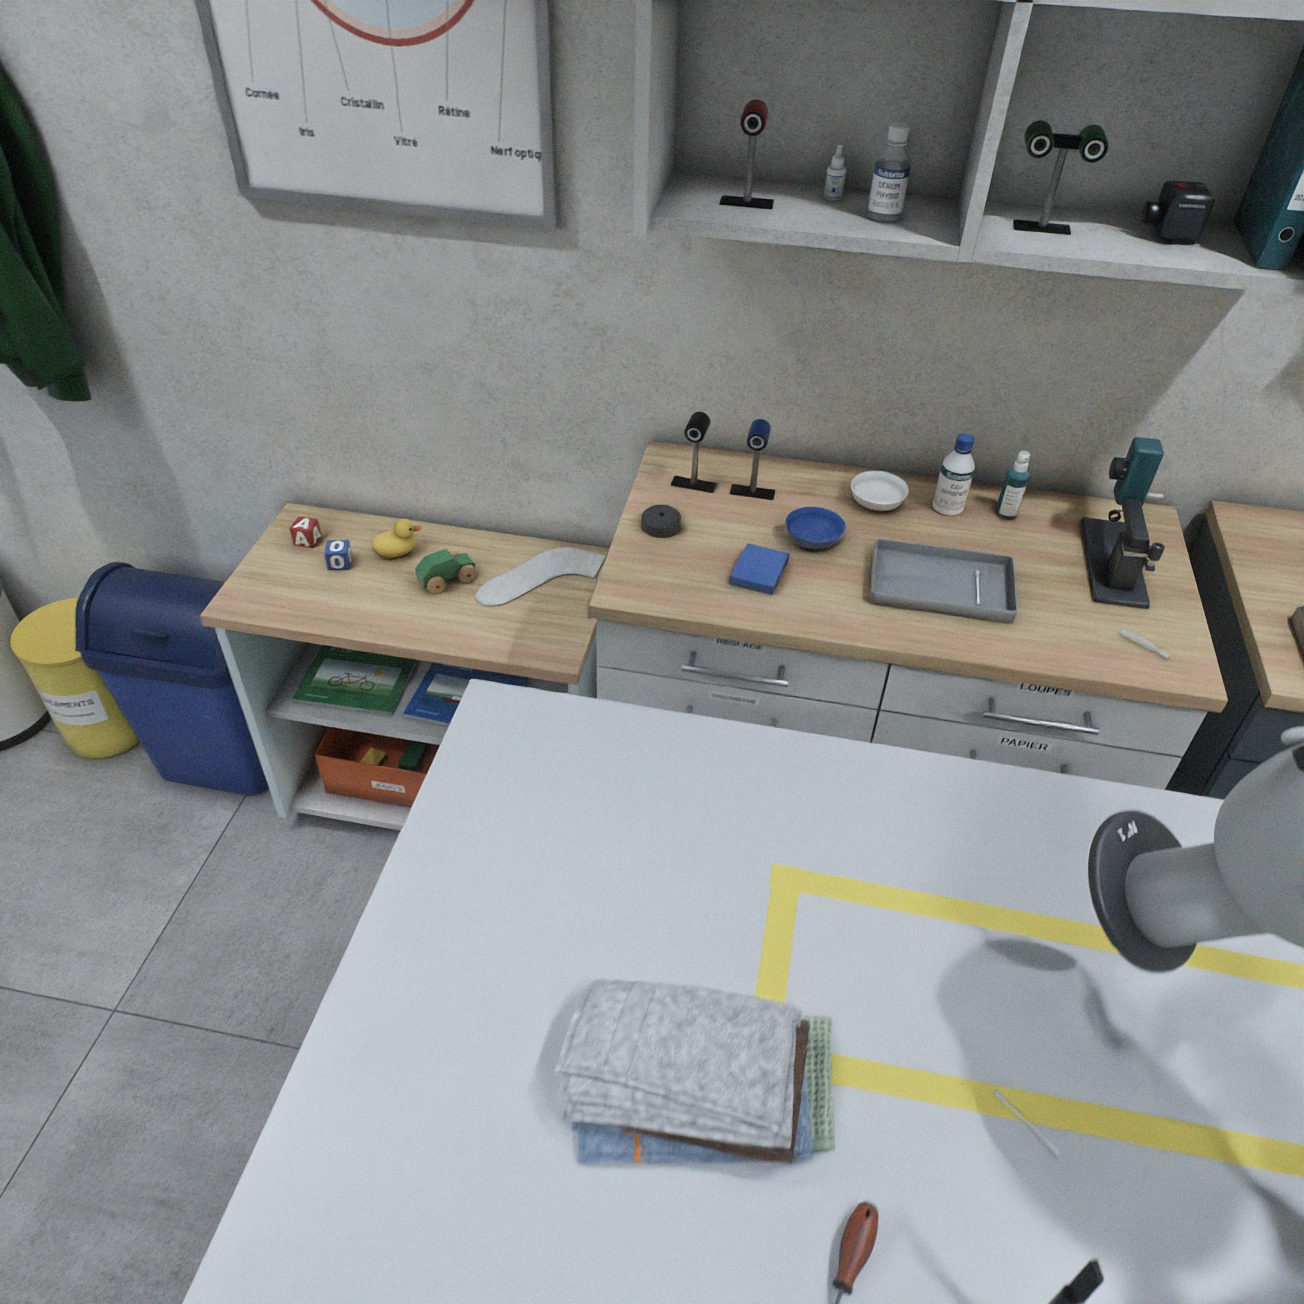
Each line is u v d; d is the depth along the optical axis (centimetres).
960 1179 99.2
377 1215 95.8
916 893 121.8
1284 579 154.5
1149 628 149.2
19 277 170.7
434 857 123.9
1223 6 112.7
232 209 169.6
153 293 182.9
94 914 211.3
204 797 232.9
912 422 171.1
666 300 165.5
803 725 160.5
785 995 112.2
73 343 184.7
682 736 138.5
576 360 175.5
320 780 228.3
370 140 156.8
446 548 197.7
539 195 157.3
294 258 173.2
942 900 121.2
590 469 189.4
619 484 190.3
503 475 194.0
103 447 208.5
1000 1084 105.8
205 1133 181.1
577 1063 101.6
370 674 213.1
